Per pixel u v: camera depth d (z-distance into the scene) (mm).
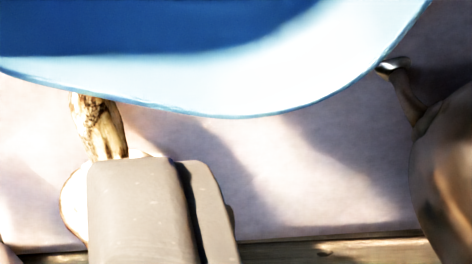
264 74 207
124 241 71
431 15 240
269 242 327
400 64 251
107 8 210
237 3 217
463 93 232
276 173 292
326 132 276
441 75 258
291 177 293
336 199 303
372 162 288
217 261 70
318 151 283
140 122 272
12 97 263
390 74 252
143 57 206
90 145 252
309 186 297
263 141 280
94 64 200
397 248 326
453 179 224
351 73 194
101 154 253
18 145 280
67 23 205
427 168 234
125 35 208
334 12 204
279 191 299
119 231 73
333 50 200
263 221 312
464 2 237
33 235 318
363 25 194
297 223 313
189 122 272
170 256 69
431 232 236
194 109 201
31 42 198
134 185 76
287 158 286
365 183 296
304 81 202
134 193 75
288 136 278
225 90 206
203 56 211
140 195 75
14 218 310
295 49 207
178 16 215
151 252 70
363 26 194
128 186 76
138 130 275
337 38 200
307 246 326
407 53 251
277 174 292
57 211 307
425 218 237
